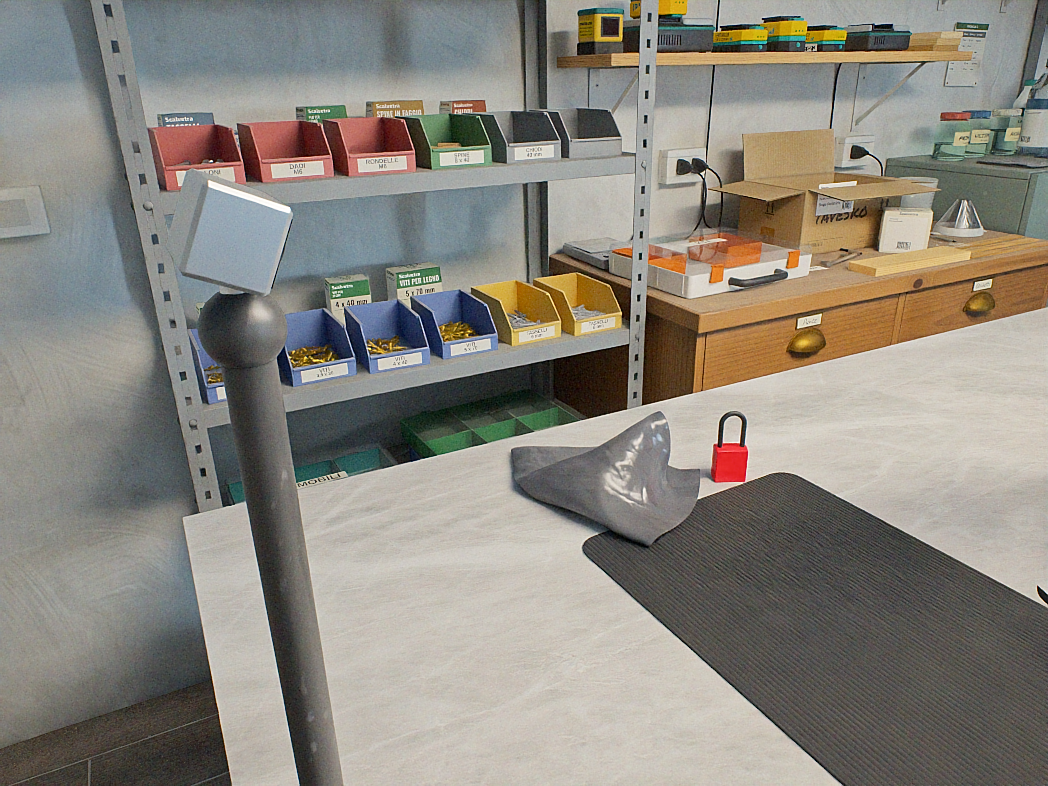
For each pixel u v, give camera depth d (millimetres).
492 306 1420
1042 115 2161
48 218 1324
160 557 1633
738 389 1146
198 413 1140
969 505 831
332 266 1592
